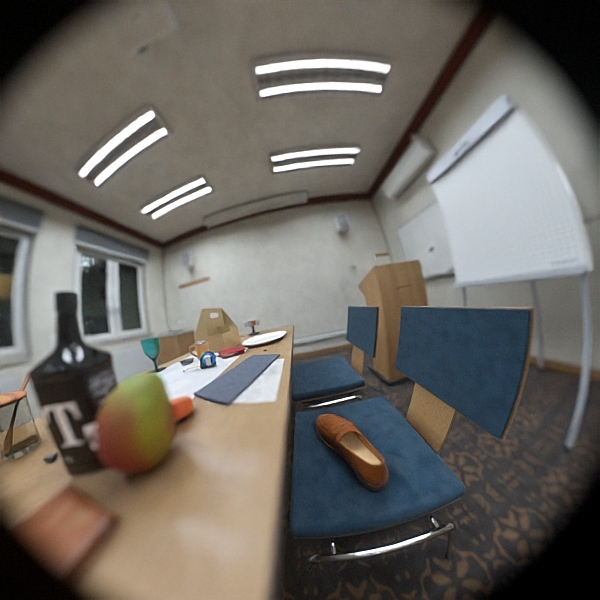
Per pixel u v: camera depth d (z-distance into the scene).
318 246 2.288
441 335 0.282
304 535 0.114
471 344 0.194
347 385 0.622
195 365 0.519
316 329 2.257
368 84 0.549
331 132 1.075
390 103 0.678
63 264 0.783
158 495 0.065
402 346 0.445
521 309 0.102
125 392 0.103
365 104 0.736
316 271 2.280
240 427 0.181
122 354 1.372
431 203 1.126
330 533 0.110
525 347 0.090
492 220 0.393
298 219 2.325
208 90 0.533
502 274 0.393
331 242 2.273
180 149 0.949
